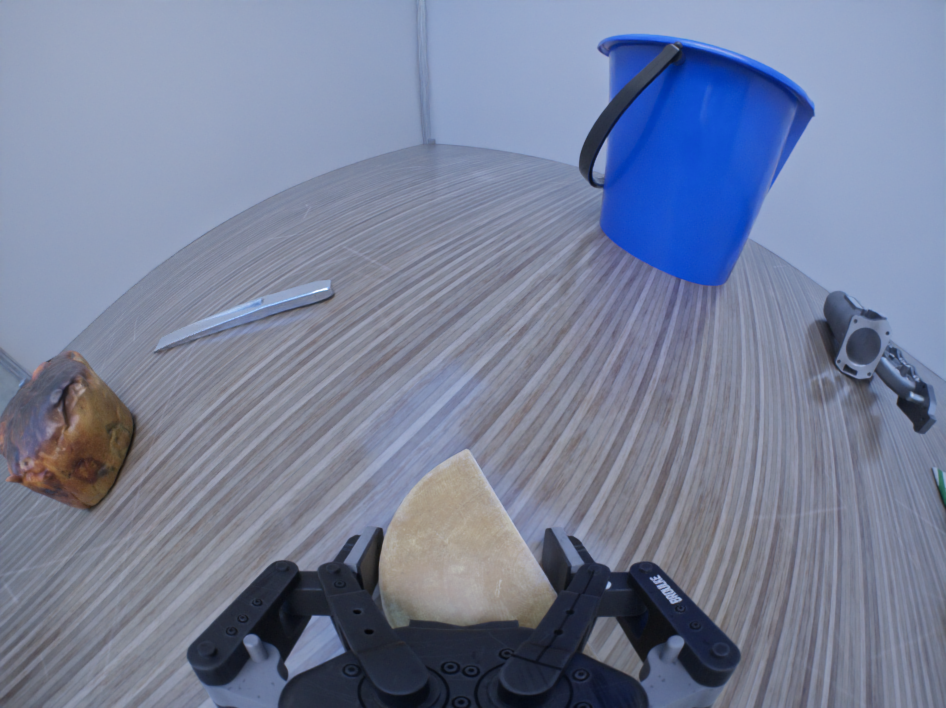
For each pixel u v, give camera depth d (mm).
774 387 198
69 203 195
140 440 168
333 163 681
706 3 195
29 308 184
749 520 128
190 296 317
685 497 149
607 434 184
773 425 172
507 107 650
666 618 54
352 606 64
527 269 308
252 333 255
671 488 155
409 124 784
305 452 178
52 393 88
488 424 193
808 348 233
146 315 300
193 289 329
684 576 116
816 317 281
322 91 520
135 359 237
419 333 247
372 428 191
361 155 732
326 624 108
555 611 64
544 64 504
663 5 245
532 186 507
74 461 97
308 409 200
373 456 178
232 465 166
